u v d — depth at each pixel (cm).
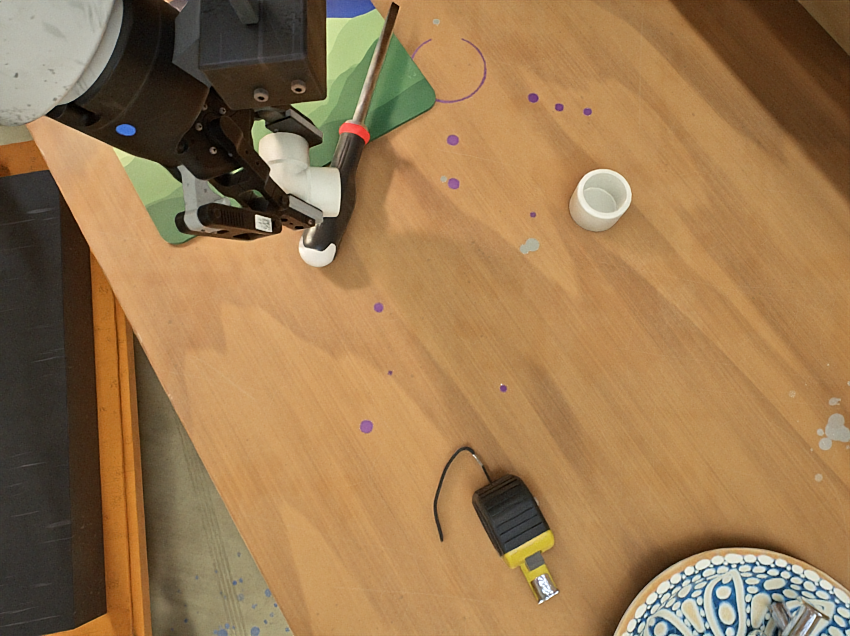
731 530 41.5
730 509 41.9
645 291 45.9
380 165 48.5
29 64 21.3
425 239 46.9
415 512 41.7
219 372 44.1
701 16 52.3
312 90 25.1
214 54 23.4
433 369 44.3
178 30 26.1
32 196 110.3
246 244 46.7
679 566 38.1
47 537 95.3
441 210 47.5
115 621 101.4
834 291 46.0
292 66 23.5
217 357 44.4
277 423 43.2
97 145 48.8
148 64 25.3
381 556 41.0
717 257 46.6
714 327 45.2
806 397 43.9
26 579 93.7
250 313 45.3
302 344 44.7
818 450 42.9
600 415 43.5
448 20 52.1
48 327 104.0
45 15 20.7
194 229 30.9
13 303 105.1
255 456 42.6
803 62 51.2
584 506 41.9
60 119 25.9
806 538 41.4
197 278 46.0
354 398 43.7
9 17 20.0
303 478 42.2
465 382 44.0
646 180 48.3
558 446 42.9
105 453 108.4
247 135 33.7
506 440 43.0
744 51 51.5
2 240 108.1
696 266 46.4
